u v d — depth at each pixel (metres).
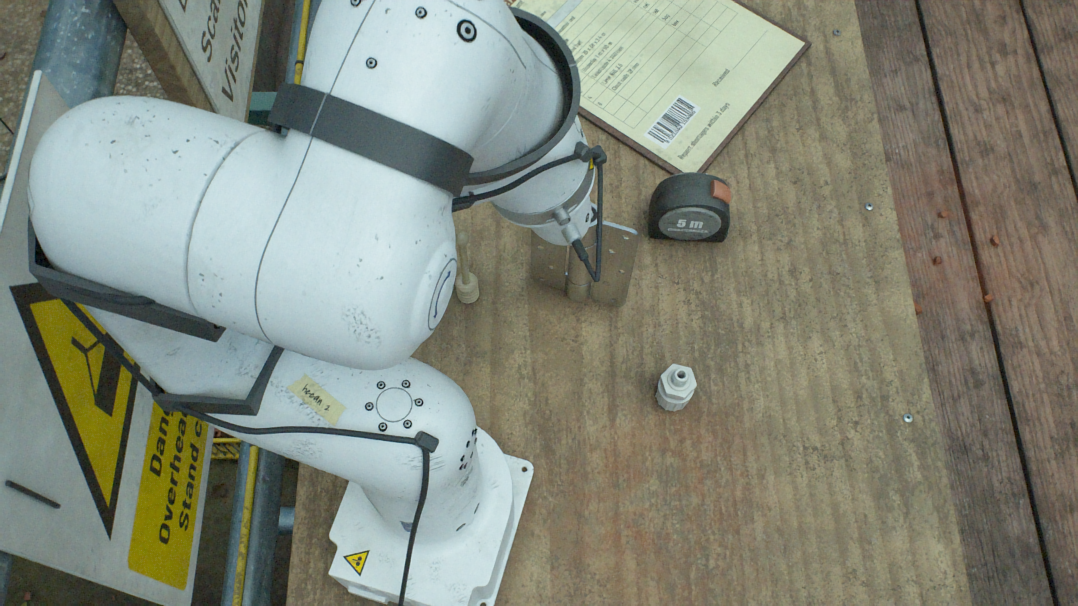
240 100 0.785
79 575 0.534
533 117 0.431
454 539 0.681
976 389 1.673
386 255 0.329
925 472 0.790
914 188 1.846
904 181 1.852
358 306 0.330
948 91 1.945
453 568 0.678
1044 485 1.602
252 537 0.948
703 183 0.825
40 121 0.493
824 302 0.854
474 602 0.714
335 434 0.504
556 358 0.828
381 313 0.332
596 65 0.956
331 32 0.332
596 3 0.990
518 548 0.759
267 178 0.335
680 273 0.864
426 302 0.346
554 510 0.772
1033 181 1.857
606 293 0.832
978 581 1.534
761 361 0.829
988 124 1.912
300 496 0.774
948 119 1.916
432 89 0.327
